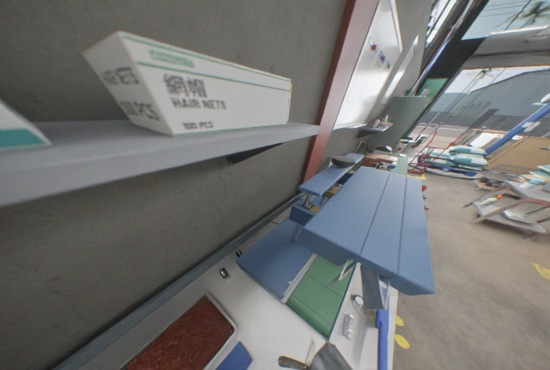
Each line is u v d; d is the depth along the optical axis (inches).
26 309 10.15
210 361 14.61
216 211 19.88
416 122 245.08
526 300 45.76
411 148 232.37
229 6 9.34
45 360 13.28
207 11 8.72
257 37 11.60
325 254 13.15
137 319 17.07
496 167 150.74
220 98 5.90
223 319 17.77
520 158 138.97
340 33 18.32
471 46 177.06
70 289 11.55
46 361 13.41
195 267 21.44
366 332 18.09
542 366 33.64
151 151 4.00
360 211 14.82
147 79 4.10
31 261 9.00
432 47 108.23
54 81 6.40
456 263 55.88
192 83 4.93
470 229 73.14
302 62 16.61
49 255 9.48
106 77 5.48
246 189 22.39
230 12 9.53
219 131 6.67
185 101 5.06
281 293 17.11
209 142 5.14
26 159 2.98
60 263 10.15
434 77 206.89
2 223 7.44
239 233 29.24
